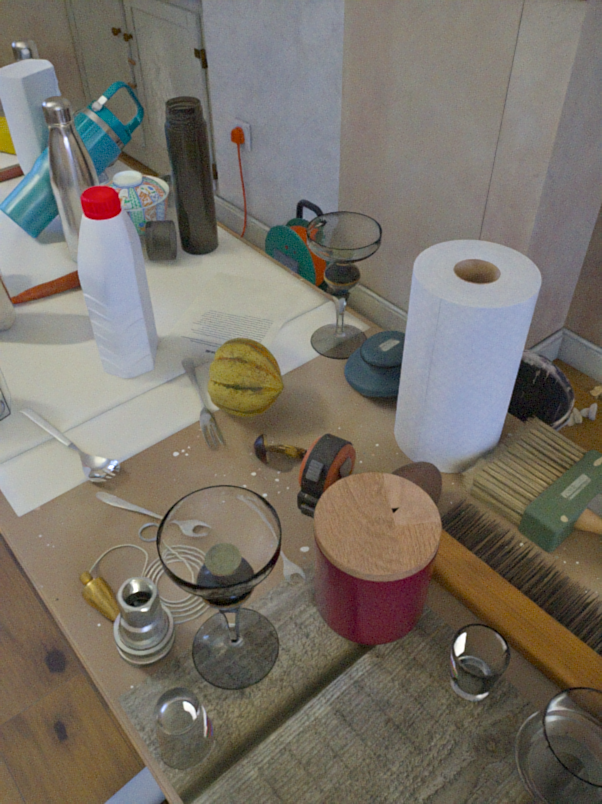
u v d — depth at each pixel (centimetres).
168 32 247.8
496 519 72.1
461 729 58.7
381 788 55.4
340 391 90.1
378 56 176.4
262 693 61.1
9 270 112.0
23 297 104.1
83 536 73.6
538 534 71.0
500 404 74.2
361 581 56.8
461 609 67.0
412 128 178.1
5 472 80.3
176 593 68.5
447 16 155.7
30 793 123.1
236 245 117.2
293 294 106.3
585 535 73.2
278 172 232.0
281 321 101.2
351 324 100.7
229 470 80.3
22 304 105.0
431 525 59.2
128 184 113.1
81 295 106.6
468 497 77.1
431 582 69.2
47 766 126.4
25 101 112.9
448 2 153.9
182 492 78.0
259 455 79.2
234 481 79.1
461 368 69.3
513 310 64.9
